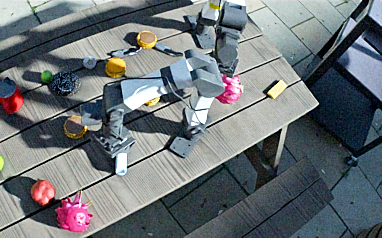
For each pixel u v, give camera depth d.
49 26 1.583
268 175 1.596
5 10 2.078
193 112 0.982
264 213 1.450
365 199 2.173
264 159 1.617
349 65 1.728
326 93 2.230
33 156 1.011
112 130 0.907
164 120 1.195
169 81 0.783
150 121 1.180
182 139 1.170
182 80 0.781
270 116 1.324
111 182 1.050
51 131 1.066
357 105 2.275
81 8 2.249
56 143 1.053
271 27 2.656
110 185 1.045
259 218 1.434
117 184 1.053
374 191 2.226
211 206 1.874
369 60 1.815
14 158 0.988
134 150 1.118
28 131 1.041
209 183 1.931
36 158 1.012
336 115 2.168
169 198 1.833
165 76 0.785
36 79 1.130
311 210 1.515
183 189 1.876
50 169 1.011
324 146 2.268
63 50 1.212
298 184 1.558
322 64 1.767
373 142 1.916
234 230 1.382
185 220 1.801
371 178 2.269
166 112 1.211
